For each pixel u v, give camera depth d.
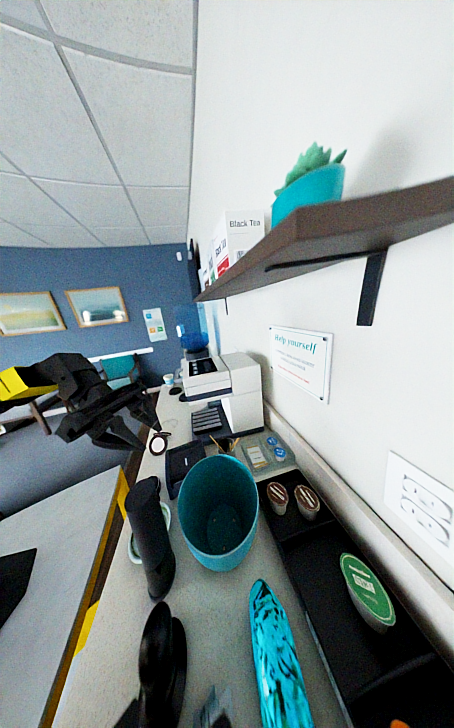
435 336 0.209
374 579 0.305
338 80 0.281
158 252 2.489
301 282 0.386
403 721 0.263
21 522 0.590
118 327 2.649
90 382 0.288
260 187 0.482
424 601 0.285
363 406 0.301
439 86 0.201
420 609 0.295
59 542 0.516
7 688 0.373
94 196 1.446
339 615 0.307
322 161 0.202
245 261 0.213
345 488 0.367
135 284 2.538
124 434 0.253
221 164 0.728
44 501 0.632
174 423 0.785
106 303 2.518
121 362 2.669
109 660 0.310
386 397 0.265
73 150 1.113
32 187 1.358
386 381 0.260
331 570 0.339
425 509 0.258
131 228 1.954
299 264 0.213
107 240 2.173
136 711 0.208
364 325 0.268
